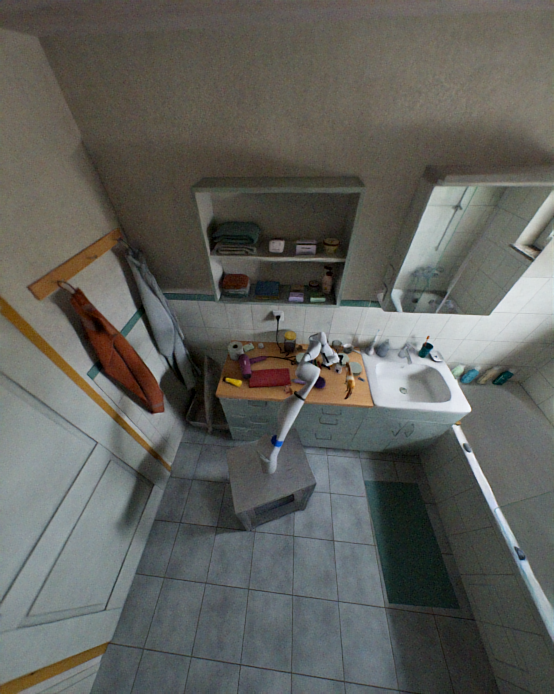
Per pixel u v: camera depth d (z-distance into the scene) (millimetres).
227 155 1069
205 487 1950
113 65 904
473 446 1996
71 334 1067
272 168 1087
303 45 828
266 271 1462
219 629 1417
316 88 897
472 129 937
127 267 1408
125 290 1400
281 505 1713
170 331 1638
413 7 697
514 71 825
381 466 2036
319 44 823
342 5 669
